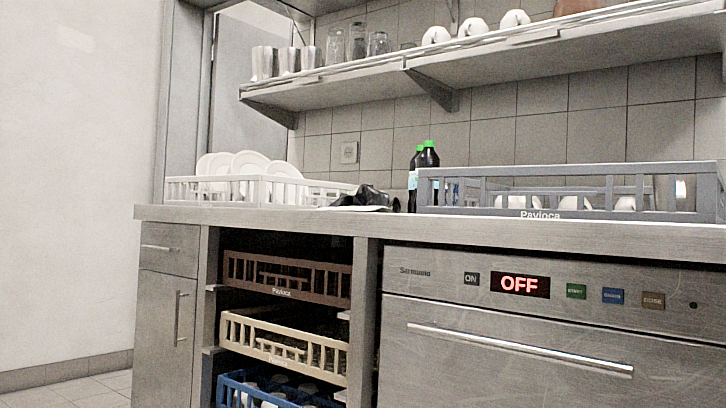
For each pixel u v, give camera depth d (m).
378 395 1.063
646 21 1.055
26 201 2.370
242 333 1.375
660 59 1.267
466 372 0.939
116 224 2.698
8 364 2.325
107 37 2.645
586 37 1.144
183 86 2.857
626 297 0.778
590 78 1.394
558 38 1.169
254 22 3.390
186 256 1.489
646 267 0.764
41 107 2.412
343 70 1.639
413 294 1.021
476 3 1.626
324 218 1.110
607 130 1.359
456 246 1.119
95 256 2.617
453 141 1.653
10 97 2.314
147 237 1.635
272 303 1.668
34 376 2.399
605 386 0.790
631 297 0.773
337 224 1.085
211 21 2.992
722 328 0.700
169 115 2.794
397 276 1.048
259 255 1.347
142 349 1.619
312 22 2.091
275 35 3.297
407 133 1.769
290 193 1.558
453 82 1.561
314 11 2.023
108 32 2.649
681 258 0.688
